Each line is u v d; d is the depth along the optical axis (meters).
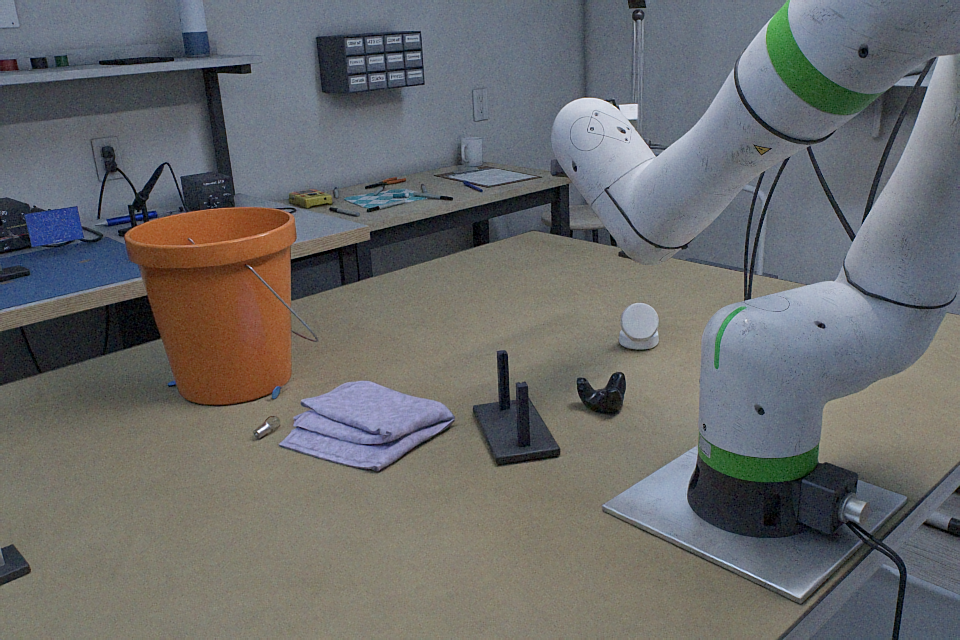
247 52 2.578
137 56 2.341
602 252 2.134
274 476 1.171
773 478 0.955
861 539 0.939
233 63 2.258
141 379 1.514
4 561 0.994
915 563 2.218
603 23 3.424
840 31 0.734
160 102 2.440
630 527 1.018
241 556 1.001
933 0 0.687
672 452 1.180
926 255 0.932
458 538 1.014
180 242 1.479
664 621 0.862
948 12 0.696
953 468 1.106
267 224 1.490
